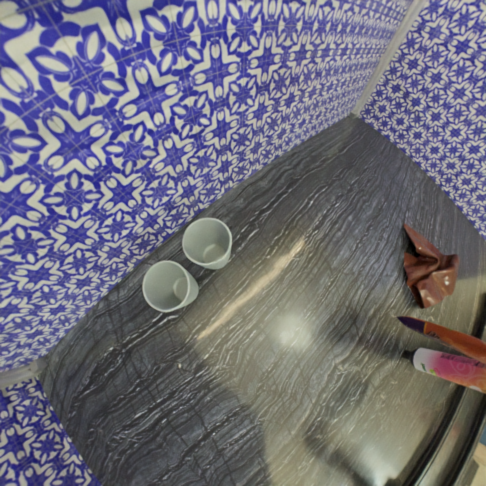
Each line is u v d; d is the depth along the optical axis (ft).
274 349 1.022
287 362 0.992
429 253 1.049
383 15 0.641
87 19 0.184
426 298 1.004
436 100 1.063
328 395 0.903
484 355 0.316
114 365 0.931
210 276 1.171
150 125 0.530
